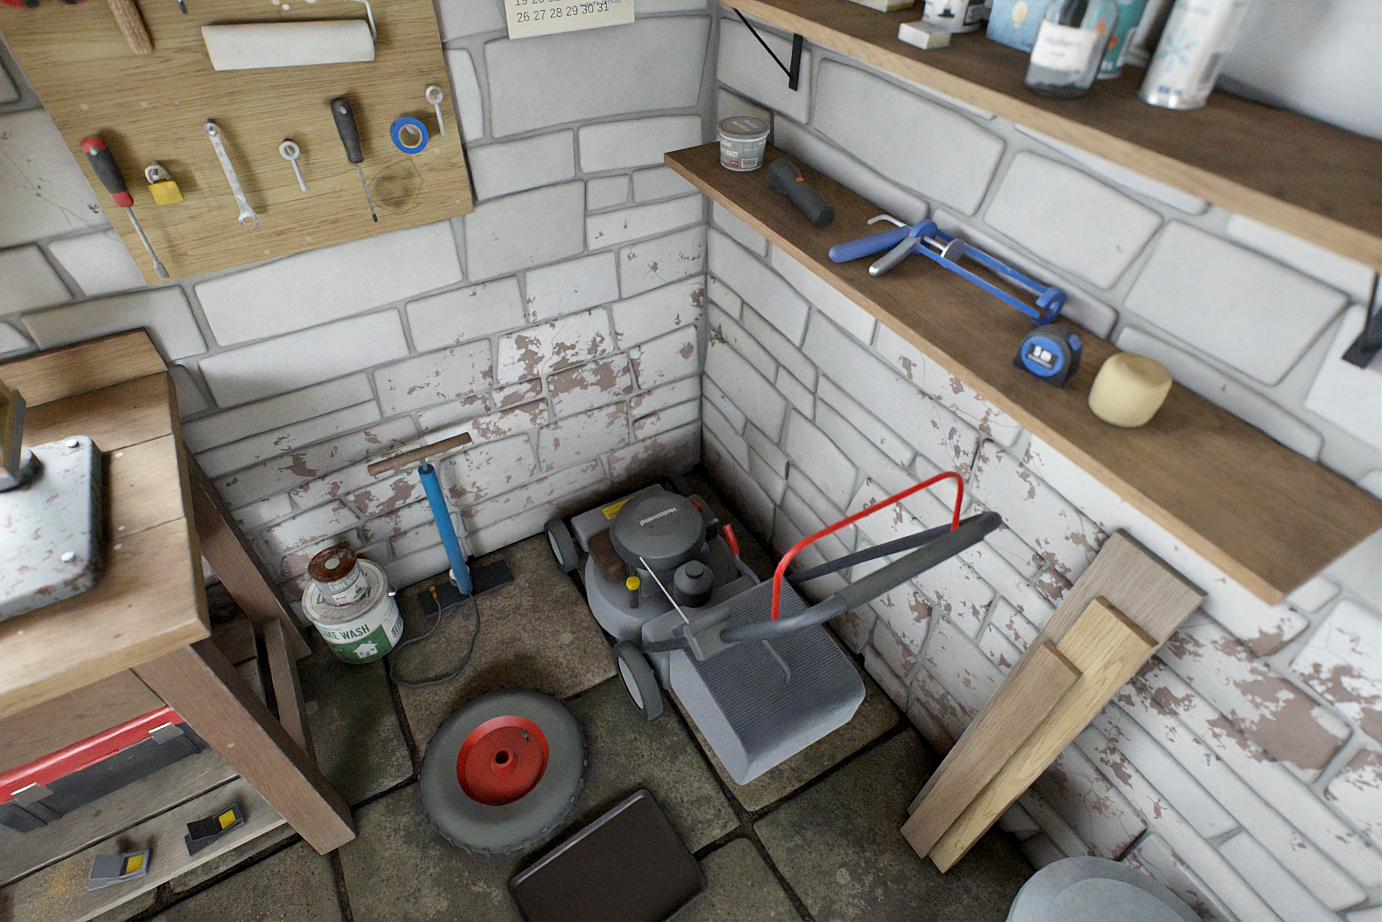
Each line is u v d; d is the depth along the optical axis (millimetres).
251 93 1191
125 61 1089
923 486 1018
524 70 1409
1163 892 1170
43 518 1074
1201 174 635
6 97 1063
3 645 961
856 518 974
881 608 1772
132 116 1132
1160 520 785
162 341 1378
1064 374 907
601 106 1526
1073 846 1449
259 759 1285
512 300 1706
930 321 1034
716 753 1592
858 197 1323
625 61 1496
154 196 1169
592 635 1991
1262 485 806
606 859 1584
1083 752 1349
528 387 1892
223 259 1320
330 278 1463
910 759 1751
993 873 1575
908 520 1548
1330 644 895
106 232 1231
